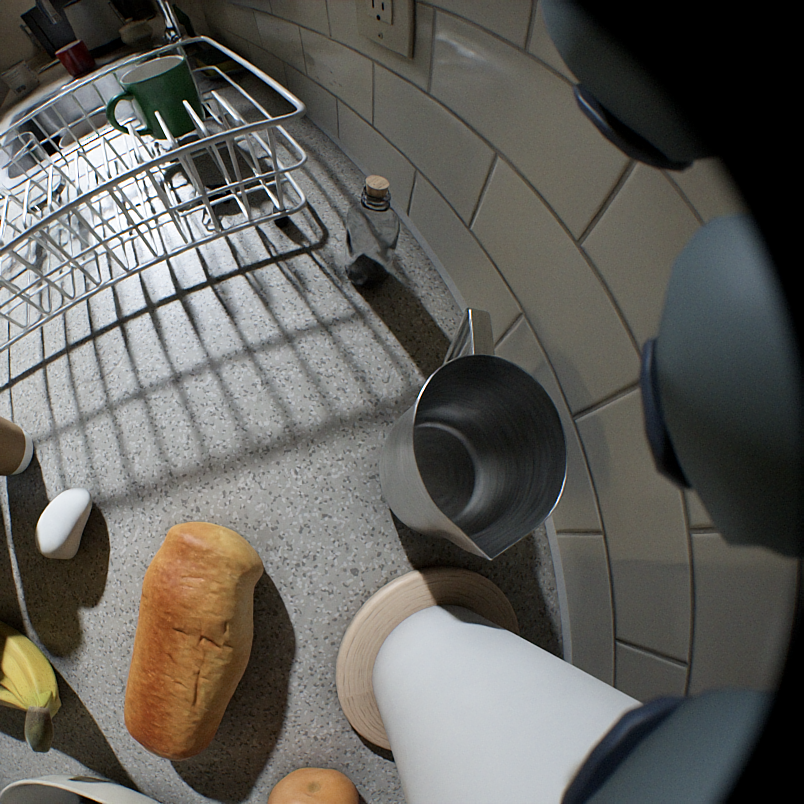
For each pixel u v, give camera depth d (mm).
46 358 334
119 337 313
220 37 336
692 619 60
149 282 313
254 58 304
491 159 118
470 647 130
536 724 62
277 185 229
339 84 200
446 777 76
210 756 249
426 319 246
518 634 190
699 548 60
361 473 249
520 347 187
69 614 294
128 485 293
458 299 238
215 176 315
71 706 285
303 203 258
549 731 56
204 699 205
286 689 243
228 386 281
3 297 372
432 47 83
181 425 287
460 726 89
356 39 128
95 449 305
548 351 158
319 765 227
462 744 81
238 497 269
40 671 256
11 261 381
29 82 524
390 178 240
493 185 131
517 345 189
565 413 160
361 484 248
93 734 277
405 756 111
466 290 224
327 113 260
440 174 173
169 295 306
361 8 89
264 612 254
